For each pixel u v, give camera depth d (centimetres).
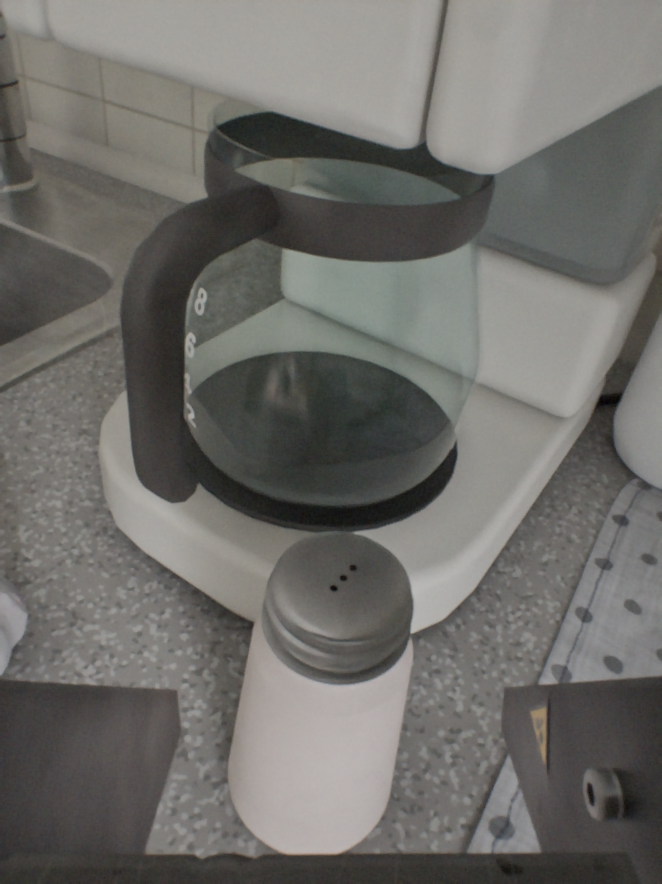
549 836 11.6
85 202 61.1
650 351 36.9
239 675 27.3
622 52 17.8
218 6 16.1
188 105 60.1
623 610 31.7
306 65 15.5
